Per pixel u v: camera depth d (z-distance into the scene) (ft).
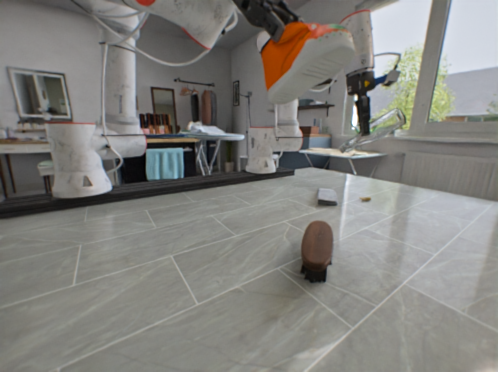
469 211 2.175
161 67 13.029
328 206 2.266
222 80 15.333
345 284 1.115
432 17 6.255
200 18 1.386
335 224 1.831
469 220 1.951
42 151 9.767
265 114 12.948
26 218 1.871
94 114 11.688
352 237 1.610
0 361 0.728
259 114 13.438
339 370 0.714
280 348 0.783
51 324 0.867
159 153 5.513
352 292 1.060
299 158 9.169
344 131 9.003
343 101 8.710
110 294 1.027
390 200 2.491
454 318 0.919
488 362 0.745
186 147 6.128
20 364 0.719
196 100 13.637
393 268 1.251
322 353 0.768
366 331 0.854
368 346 0.795
